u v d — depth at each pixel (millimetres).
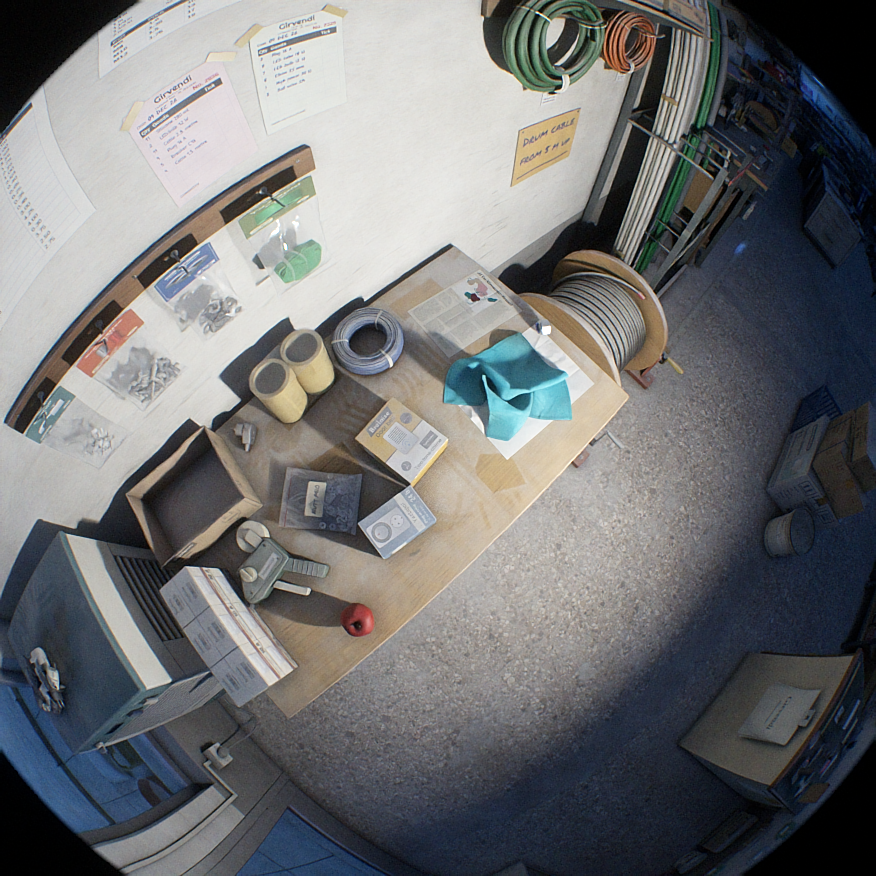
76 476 632
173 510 853
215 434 869
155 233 459
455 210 980
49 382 440
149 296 535
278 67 365
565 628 1506
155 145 340
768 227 2322
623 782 1264
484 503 874
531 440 916
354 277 921
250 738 1325
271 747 1327
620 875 982
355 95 503
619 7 387
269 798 1044
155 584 835
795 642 1409
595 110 952
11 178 127
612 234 2077
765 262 2166
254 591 770
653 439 1743
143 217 421
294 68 384
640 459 1715
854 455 1064
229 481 877
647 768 1279
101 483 714
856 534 1566
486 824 1223
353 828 1205
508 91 696
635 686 1419
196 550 792
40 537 604
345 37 377
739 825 795
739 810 995
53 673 445
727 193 1370
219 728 1215
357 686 1433
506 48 491
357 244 836
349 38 383
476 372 944
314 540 847
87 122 204
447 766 1328
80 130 204
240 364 850
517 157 945
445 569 833
